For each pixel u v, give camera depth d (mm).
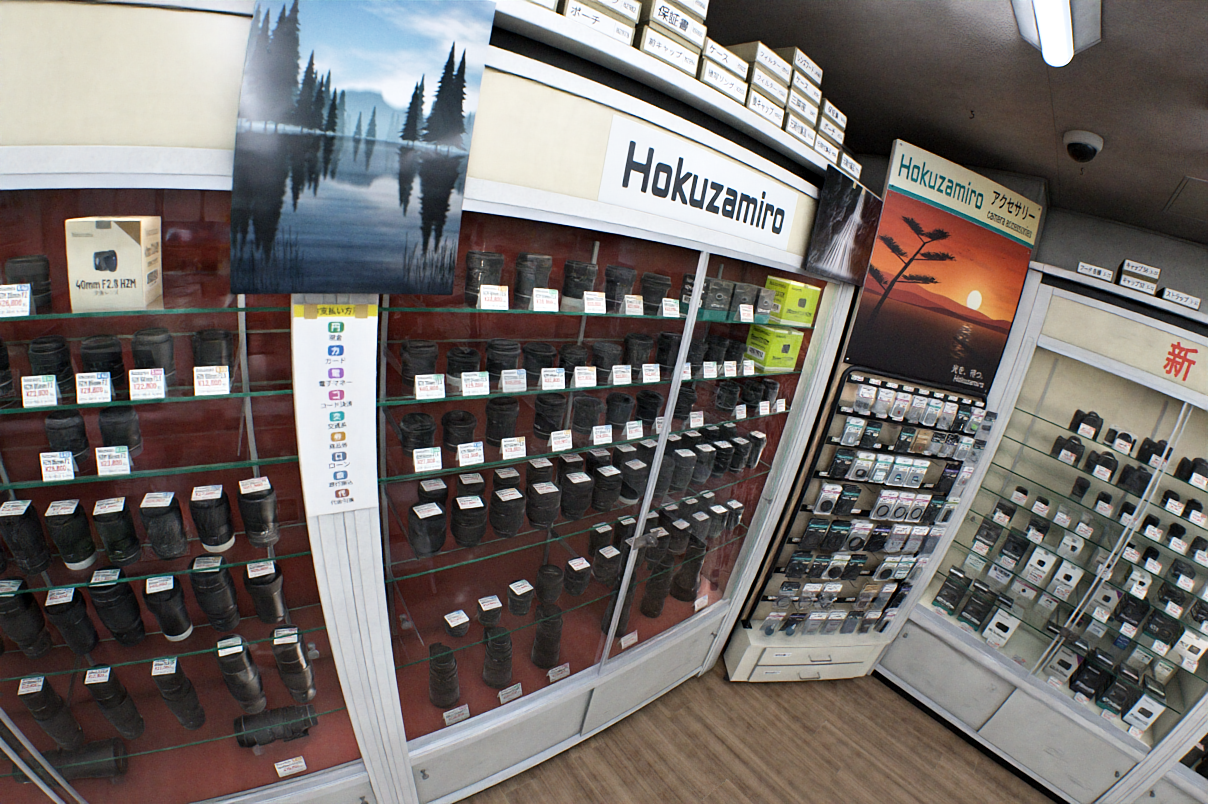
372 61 458
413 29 468
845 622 1842
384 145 510
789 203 1093
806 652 1846
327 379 594
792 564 1699
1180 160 729
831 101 1452
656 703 1809
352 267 544
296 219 480
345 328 586
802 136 1023
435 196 575
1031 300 1455
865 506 1764
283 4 370
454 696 1172
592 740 1592
